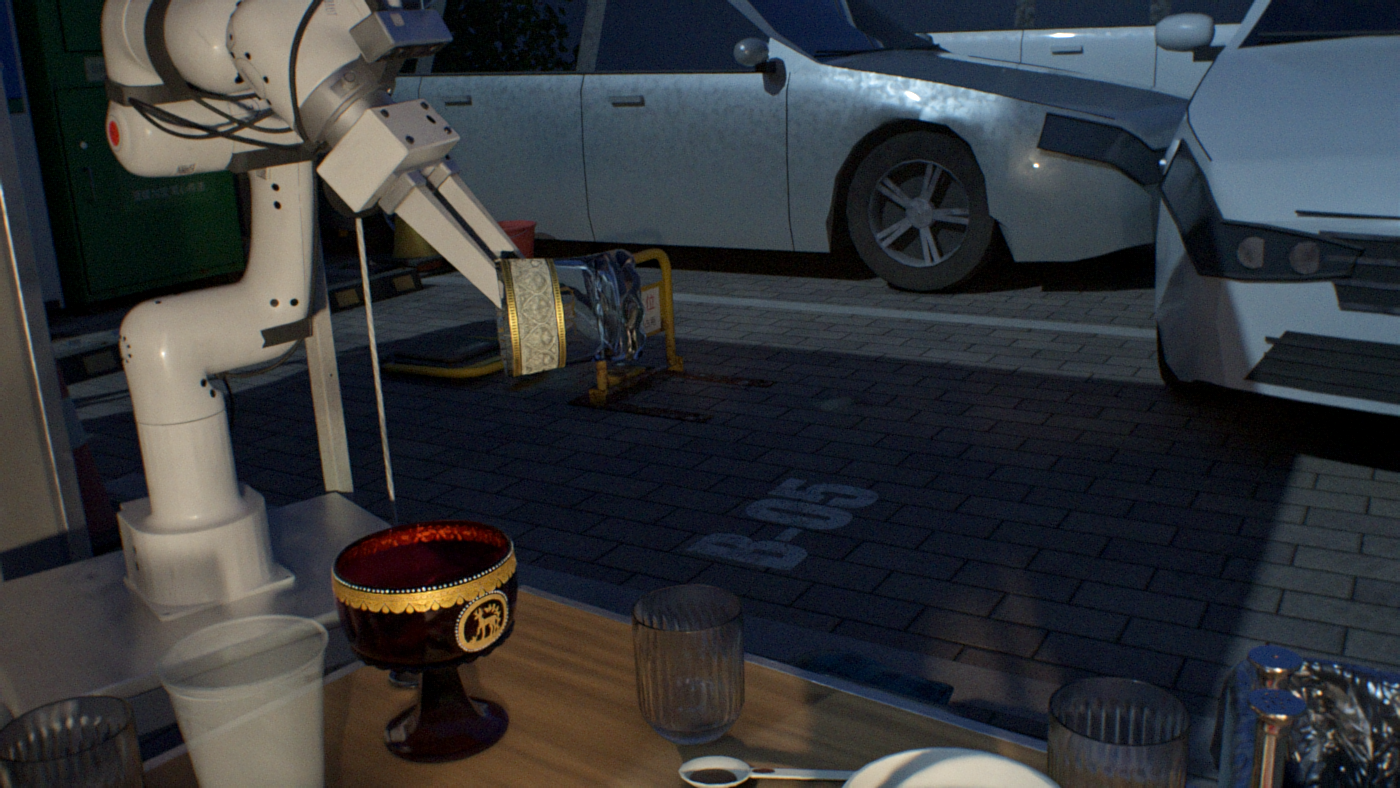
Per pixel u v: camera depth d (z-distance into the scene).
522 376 3.894
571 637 0.960
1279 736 0.543
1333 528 2.420
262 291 1.132
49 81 4.974
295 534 1.277
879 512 2.628
